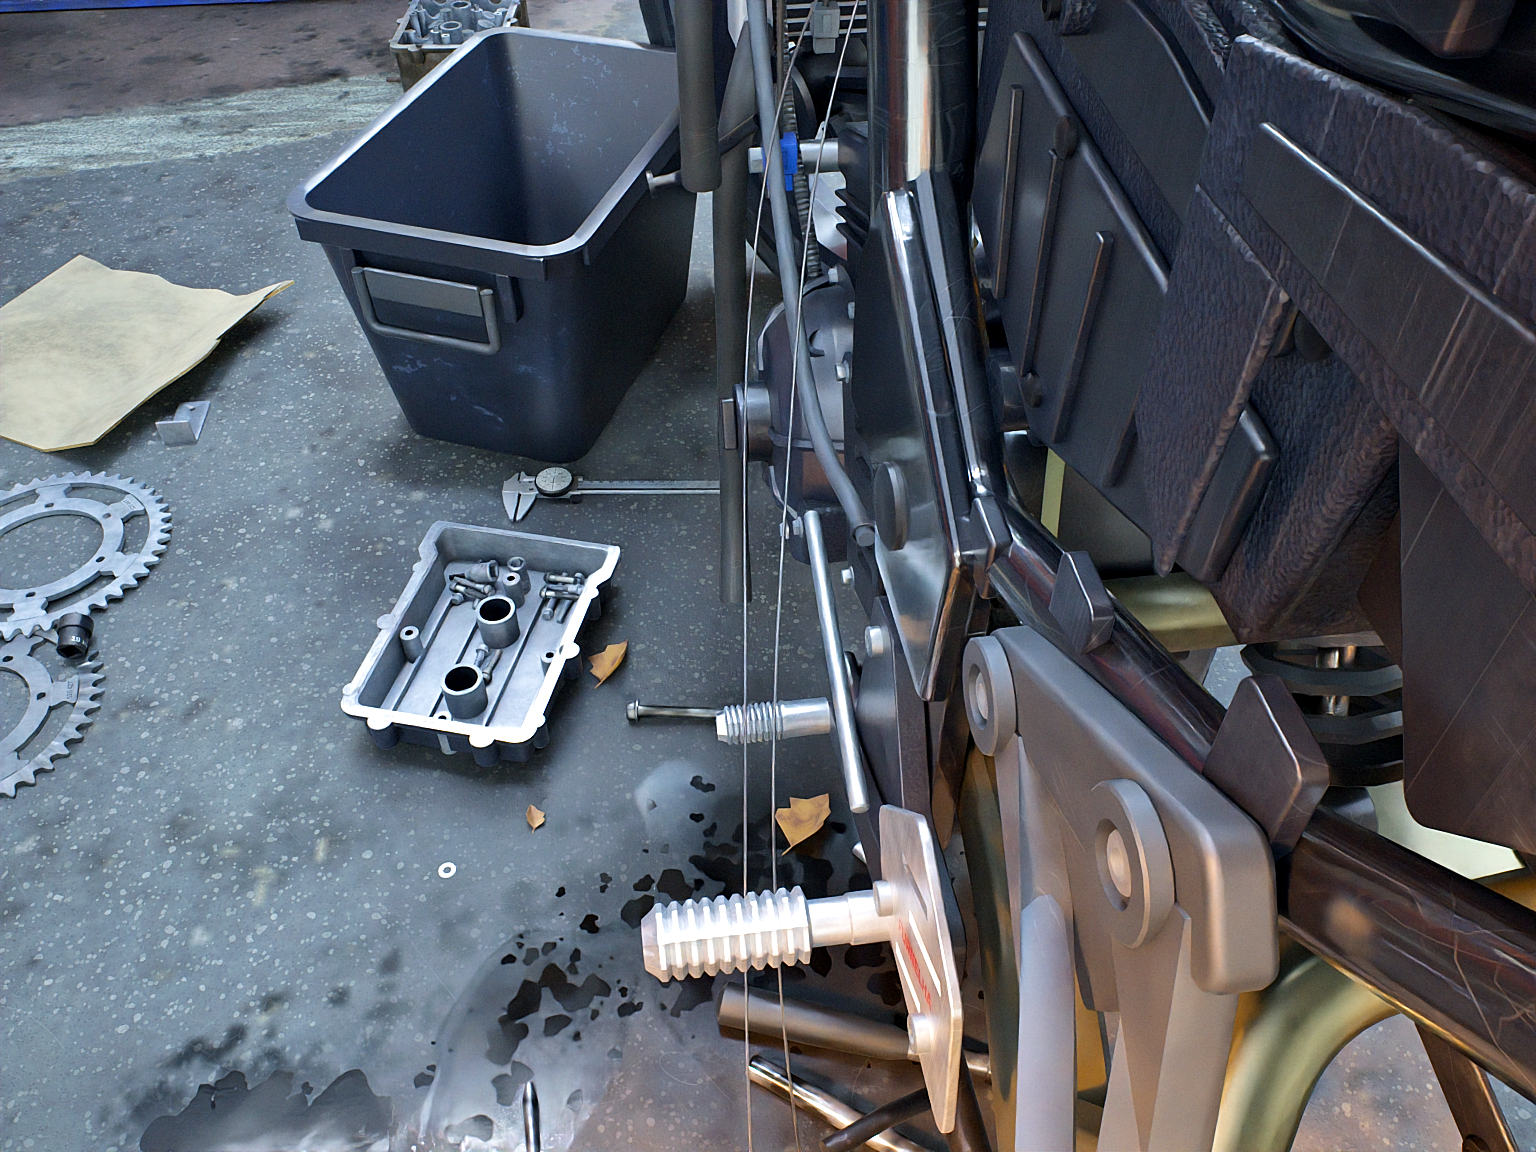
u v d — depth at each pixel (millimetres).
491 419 1212
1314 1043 287
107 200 1617
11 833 938
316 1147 775
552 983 852
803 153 742
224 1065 813
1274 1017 288
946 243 412
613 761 985
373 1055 817
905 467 422
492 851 927
